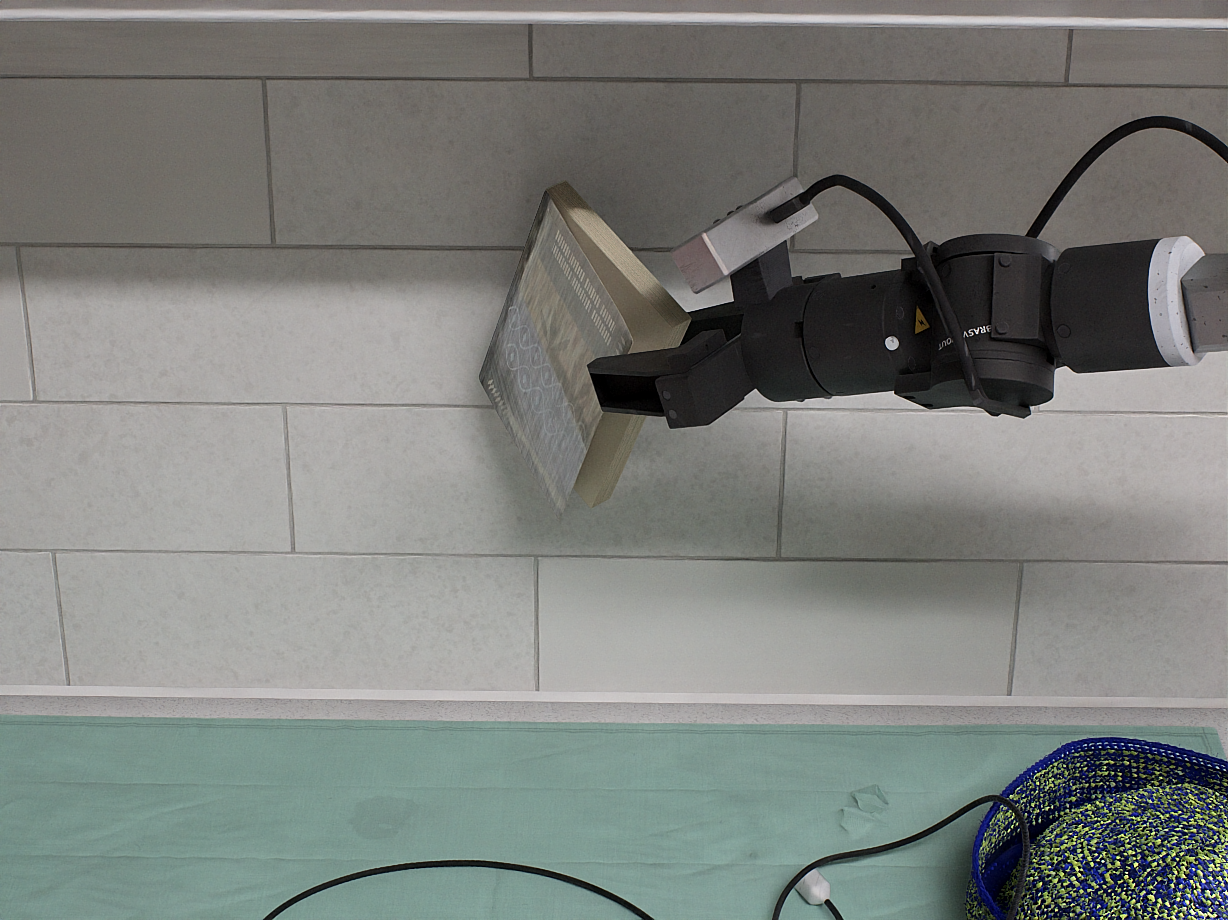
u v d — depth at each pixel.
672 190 1.329
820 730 1.448
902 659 1.466
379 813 1.365
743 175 1.325
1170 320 1.008
